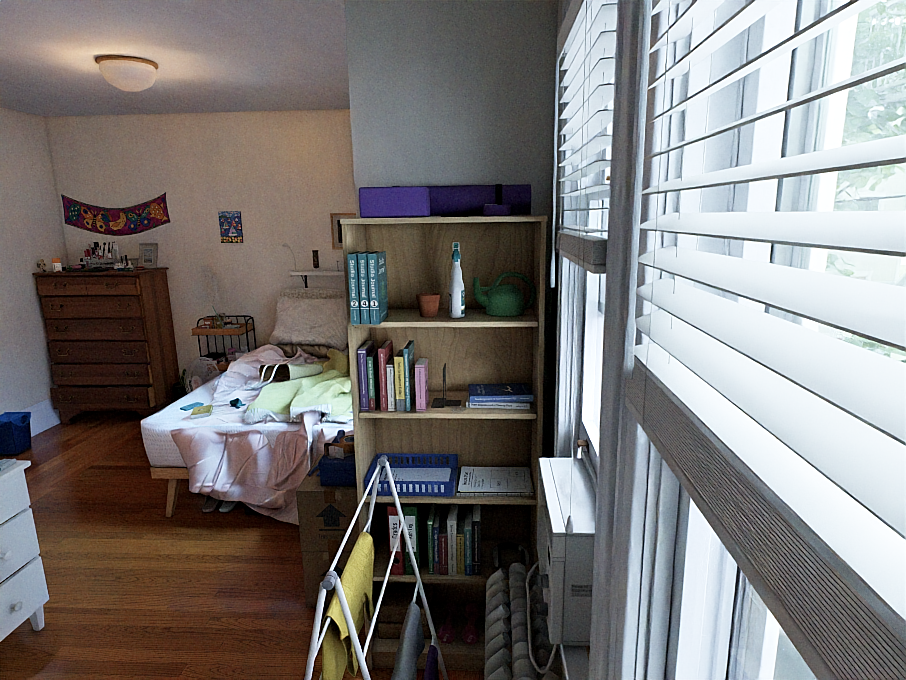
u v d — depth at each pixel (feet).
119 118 16.512
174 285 17.531
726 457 1.525
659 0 2.152
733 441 1.533
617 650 3.249
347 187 16.587
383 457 6.241
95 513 11.845
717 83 1.604
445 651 7.559
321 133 16.292
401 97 7.017
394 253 7.328
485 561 7.637
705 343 1.964
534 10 6.721
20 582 7.970
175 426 11.057
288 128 16.312
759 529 1.338
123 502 12.282
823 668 1.079
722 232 1.595
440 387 7.695
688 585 2.753
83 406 16.631
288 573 9.750
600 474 3.731
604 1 3.583
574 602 4.385
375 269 6.300
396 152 7.165
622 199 3.072
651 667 3.010
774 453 1.430
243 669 7.690
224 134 16.448
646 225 2.409
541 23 6.747
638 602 2.991
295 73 12.057
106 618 8.713
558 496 4.799
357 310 6.415
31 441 15.757
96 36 9.442
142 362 16.438
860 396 1.030
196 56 10.689
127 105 15.176
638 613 3.005
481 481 7.366
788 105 1.213
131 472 13.735
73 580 9.644
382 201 6.275
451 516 7.311
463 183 7.203
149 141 16.610
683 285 2.303
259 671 7.653
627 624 3.025
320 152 16.410
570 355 5.880
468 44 6.842
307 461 10.845
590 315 5.612
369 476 7.375
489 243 7.233
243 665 7.764
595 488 4.821
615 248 3.286
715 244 2.551
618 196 3.211
